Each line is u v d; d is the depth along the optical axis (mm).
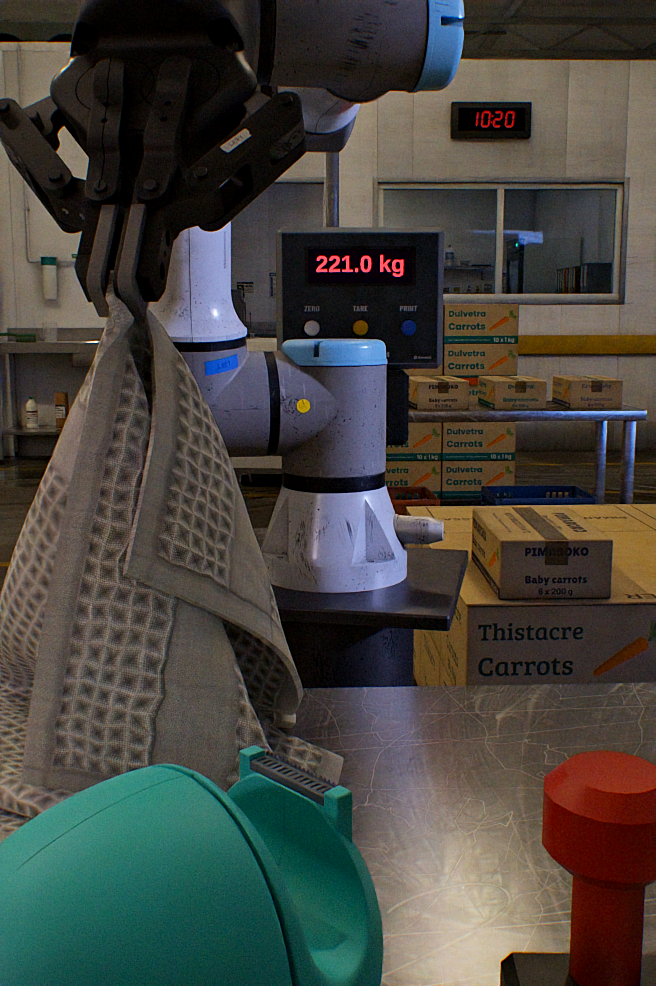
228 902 192
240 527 372
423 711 476
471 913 316
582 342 7843
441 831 366
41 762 337
